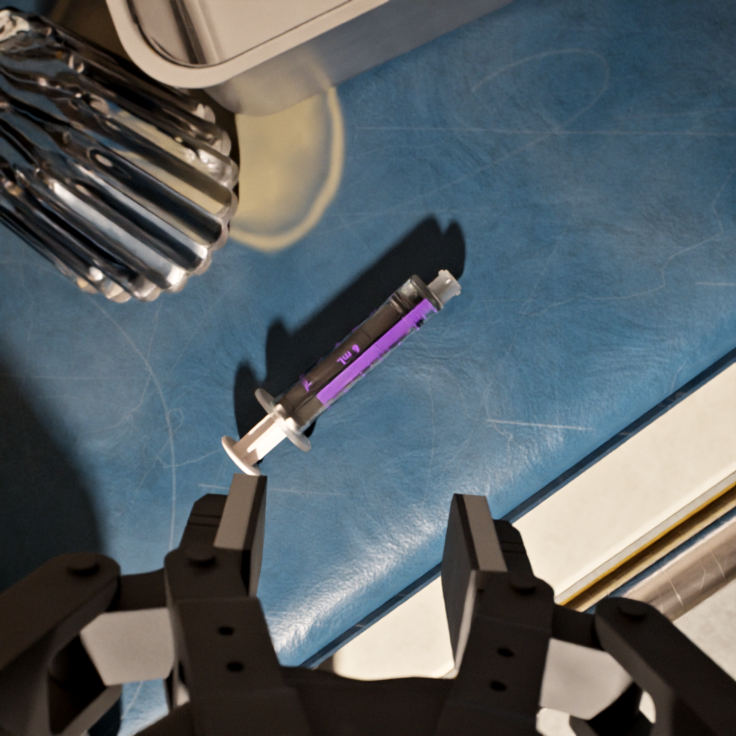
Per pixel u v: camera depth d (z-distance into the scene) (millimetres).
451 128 328
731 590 1066
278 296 343
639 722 174
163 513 356
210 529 188
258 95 318
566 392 326
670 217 316
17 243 362
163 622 163
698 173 313
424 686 145
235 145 343
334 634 360
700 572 323
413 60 330
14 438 366
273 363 345
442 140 329
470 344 331
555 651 169
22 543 368
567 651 168
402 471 338
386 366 337
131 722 366
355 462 340
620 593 332
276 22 337
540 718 1114
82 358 359
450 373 332
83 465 361
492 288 328
